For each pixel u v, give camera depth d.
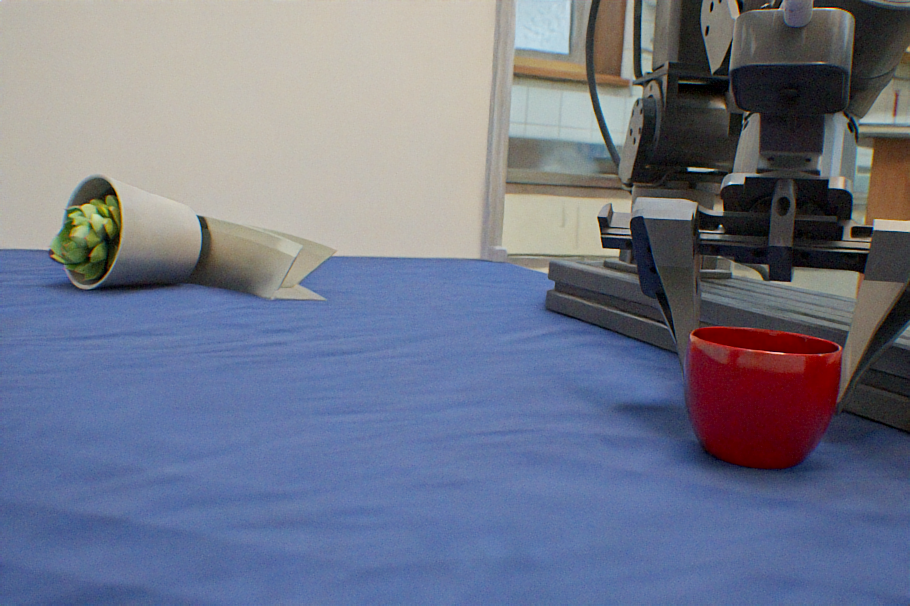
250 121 1.015
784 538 0.280
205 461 0.320
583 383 0.480
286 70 1.022
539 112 2.512
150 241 0.697
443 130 1.104
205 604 0.217
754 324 0.509
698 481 0.331
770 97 0.386
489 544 0.263
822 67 0.353
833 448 0.384
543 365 0.520
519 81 2.480
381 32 1.057
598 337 0.624
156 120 0.977
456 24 1.090
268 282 0.706
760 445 0.339
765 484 0.331
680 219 0.404
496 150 1.113
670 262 0.408
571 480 0.324
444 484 0.312
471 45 1.101
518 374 0.492
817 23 0.355
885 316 0.372
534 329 0.641
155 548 0.246
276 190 1.038
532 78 2.496
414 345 0.556
